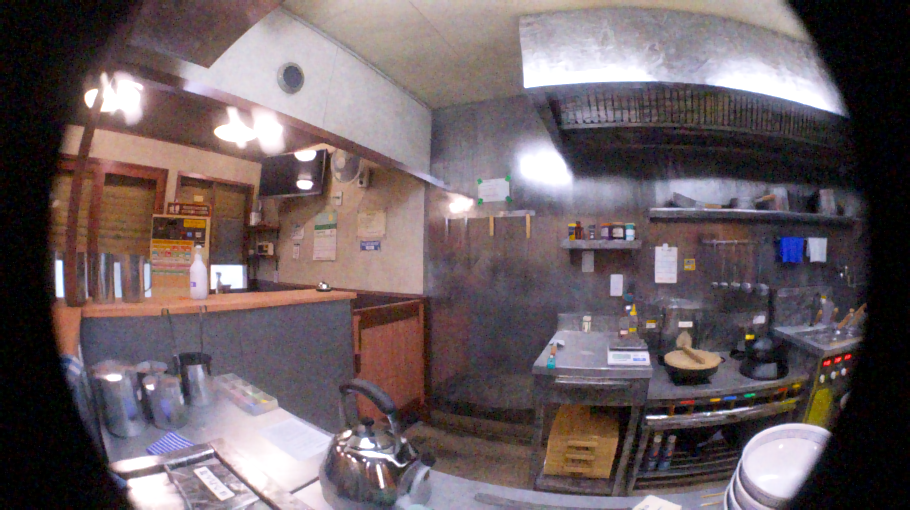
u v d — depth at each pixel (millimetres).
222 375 914
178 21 409
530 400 2021
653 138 1731
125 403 337
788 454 199
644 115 1614
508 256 2123
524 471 1594
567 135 1964
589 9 1106
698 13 875
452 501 445
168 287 1901
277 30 1044
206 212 2217
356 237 2626
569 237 1876
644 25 1006
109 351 483
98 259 499
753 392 914
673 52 962
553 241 2008
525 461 1707
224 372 924
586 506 396
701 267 1611
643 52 1021
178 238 1983
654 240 1748
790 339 1031
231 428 559
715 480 1017
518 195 2107
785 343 980
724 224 1544
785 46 651
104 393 291
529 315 2053
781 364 972
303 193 2729
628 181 1819
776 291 1284
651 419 1102
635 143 1735
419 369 2239
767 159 1370
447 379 2268
